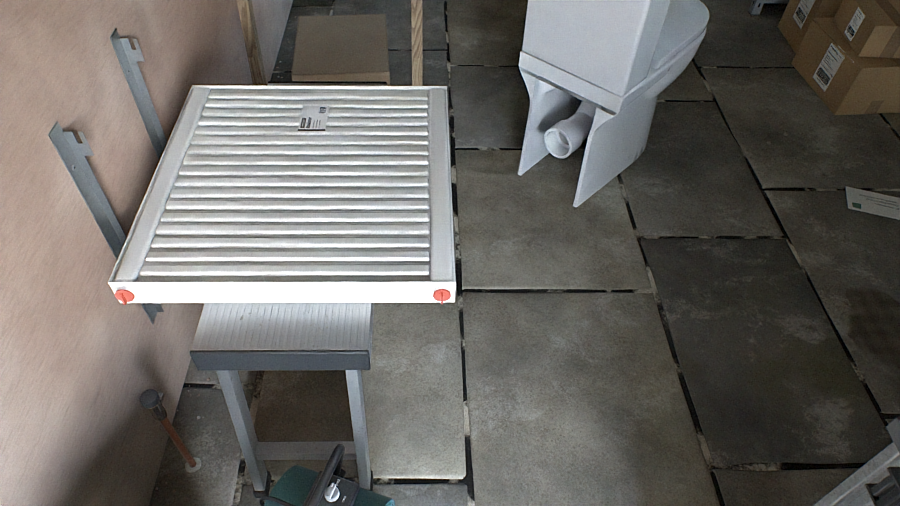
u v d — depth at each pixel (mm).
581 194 1998
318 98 1461
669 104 2408
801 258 1896
